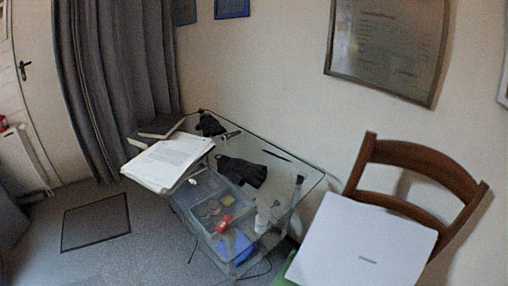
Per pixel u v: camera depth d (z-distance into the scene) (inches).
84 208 40.66
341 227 15.79
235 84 34.75
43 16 22.21
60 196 41.91
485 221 8.68
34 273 17.53
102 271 27.29
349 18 15.94
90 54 34.12
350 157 22.66
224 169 23.08
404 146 13.57
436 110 12.78
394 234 13.40
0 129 21.77
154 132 28.12
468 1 5.56
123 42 39.10
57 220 34.16
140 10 33.84
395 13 12.12
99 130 42.46
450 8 7.61
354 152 22.00
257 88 30.95
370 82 17.03
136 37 37.58
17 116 27.54
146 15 36.60
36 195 36.02
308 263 15.79
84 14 28.44
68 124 41.34
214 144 27.98
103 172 47.19
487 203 8.66
